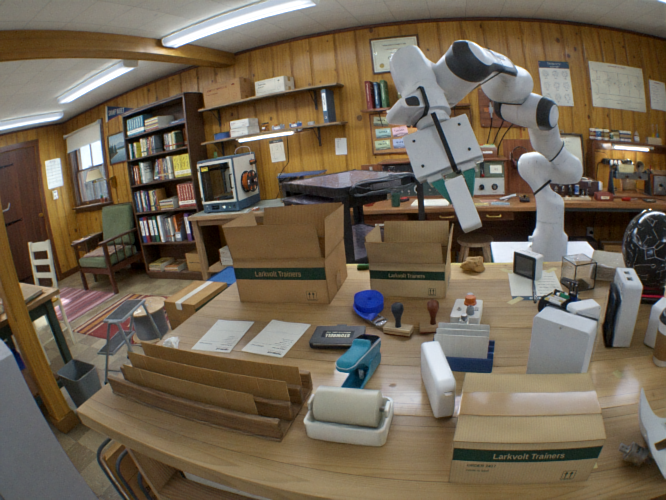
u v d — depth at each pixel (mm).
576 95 2724
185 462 498
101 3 1401
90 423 582
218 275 3129
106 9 1505
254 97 3280
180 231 3918
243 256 1035
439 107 699
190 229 3858
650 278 697
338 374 713
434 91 701
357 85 3254
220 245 4112
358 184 1926
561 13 2322
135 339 2732
